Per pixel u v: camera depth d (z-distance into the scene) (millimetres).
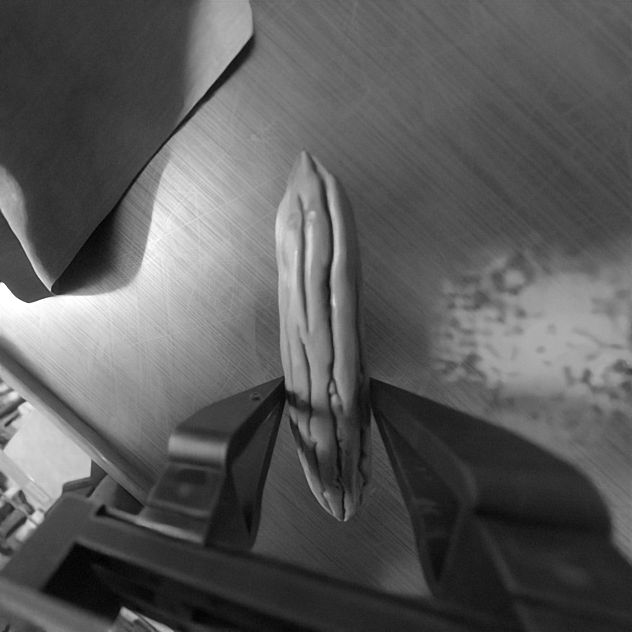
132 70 114
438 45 89
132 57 112
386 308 120
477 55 87
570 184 91
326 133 105
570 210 93
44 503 1101
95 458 204
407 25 89
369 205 109
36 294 172
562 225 95
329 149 107
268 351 144
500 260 103
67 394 206
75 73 107
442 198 102
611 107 83
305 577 51
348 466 112
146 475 211
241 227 127
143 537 61
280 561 54
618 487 118
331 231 91
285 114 107
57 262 133
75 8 99
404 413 81
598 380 106
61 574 60
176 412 179
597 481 119
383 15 90
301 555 191
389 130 100
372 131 101
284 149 111
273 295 133
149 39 109
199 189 127
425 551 75
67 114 111
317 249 90
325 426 107
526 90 87
